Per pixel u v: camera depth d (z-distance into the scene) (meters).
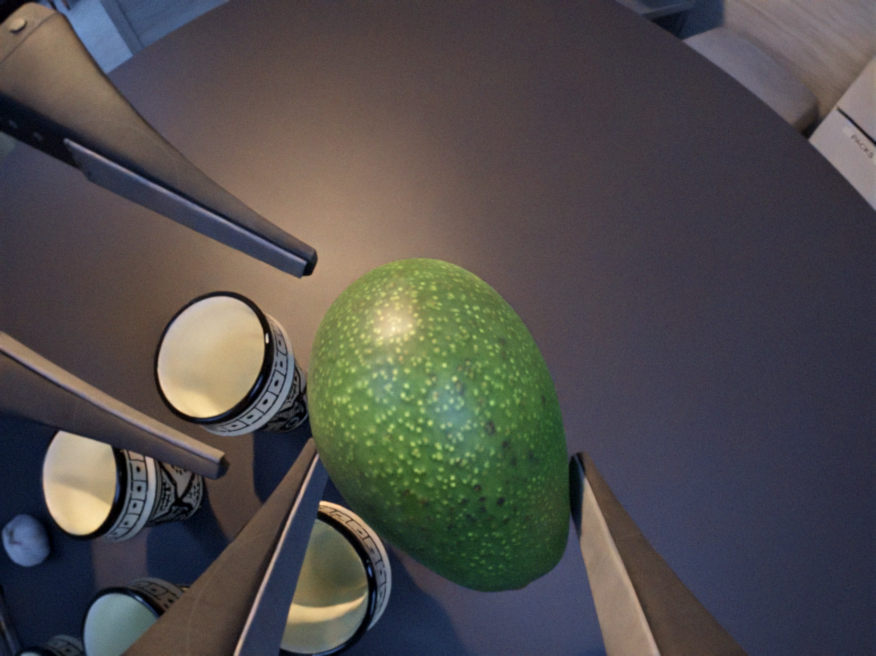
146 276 0.375
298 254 0.089
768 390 0.312
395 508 0.074
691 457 0.297
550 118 0.428
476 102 0.439
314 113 0.444
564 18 0.512
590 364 0.329
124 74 0.531
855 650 0.215
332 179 0.404
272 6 0.563
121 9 1.260
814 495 0.275
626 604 0.063
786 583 0.251
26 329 0.361
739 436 0.300
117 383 0.335
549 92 0.445
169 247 0.386
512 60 0.470
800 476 0.283
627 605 0.062
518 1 0.532
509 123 0.425
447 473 0.071
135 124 0.074
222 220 0.082
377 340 0.076
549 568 0.091
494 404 0.074
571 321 0.342
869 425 0.291
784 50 0.758
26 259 0.399
